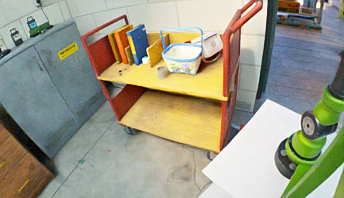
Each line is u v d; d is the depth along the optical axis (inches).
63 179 43.29
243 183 20.30
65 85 51.35
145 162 45.96
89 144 53.54
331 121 13.02
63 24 46.29
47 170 40.77
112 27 57.08
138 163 45.95
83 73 57.41
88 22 60.42
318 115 14.04
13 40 39.87
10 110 35.17
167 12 45.29
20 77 36.92
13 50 36.96
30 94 40.43
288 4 116.79
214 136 40.68
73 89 54.56
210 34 33.78
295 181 15.76
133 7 48.52
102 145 52.62
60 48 47.17
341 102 11.37
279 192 18.11
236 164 22.71
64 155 50.67
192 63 30.70
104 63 40.87
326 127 13.97
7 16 38.78
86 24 61.57
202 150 46.46
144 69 38.42
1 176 27.90
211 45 34.23
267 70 54.89
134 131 52.26
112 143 52.83
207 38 33.67
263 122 27.63
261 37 38.50
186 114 48.07
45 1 49.92
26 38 47.19
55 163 48.21
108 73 39.96
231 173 21.79
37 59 40.82
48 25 48.31
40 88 43.21
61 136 51.99
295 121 26.28
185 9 42.61
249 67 45.09
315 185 9.37
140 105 54.15
